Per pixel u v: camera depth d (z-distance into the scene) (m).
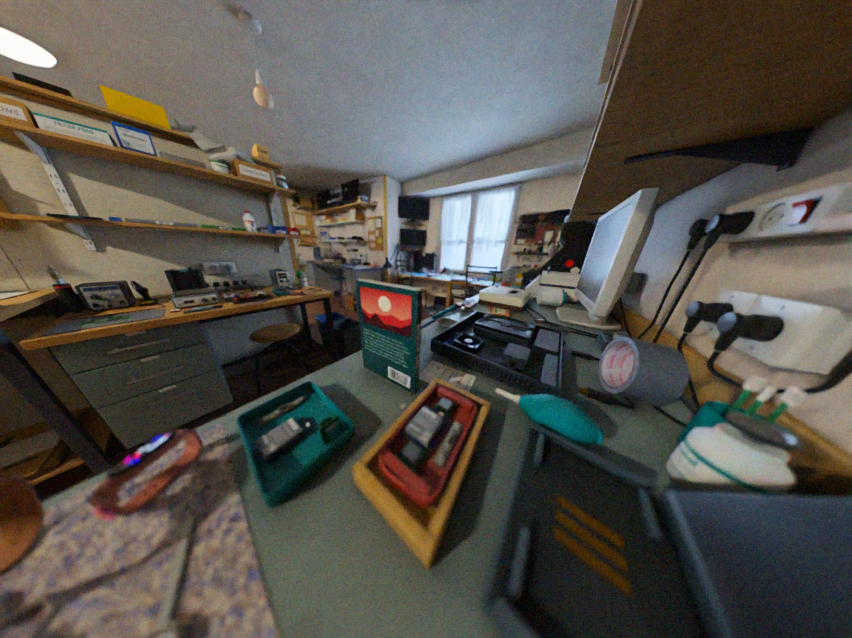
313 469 0.186
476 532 0.153
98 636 0.101
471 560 0.139
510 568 0.125
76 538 0.136
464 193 2.799
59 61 1.112
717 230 0.308
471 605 0.120
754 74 0.198
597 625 0.105
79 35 0.970
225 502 0.163
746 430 0.155
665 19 0.157
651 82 0.216
